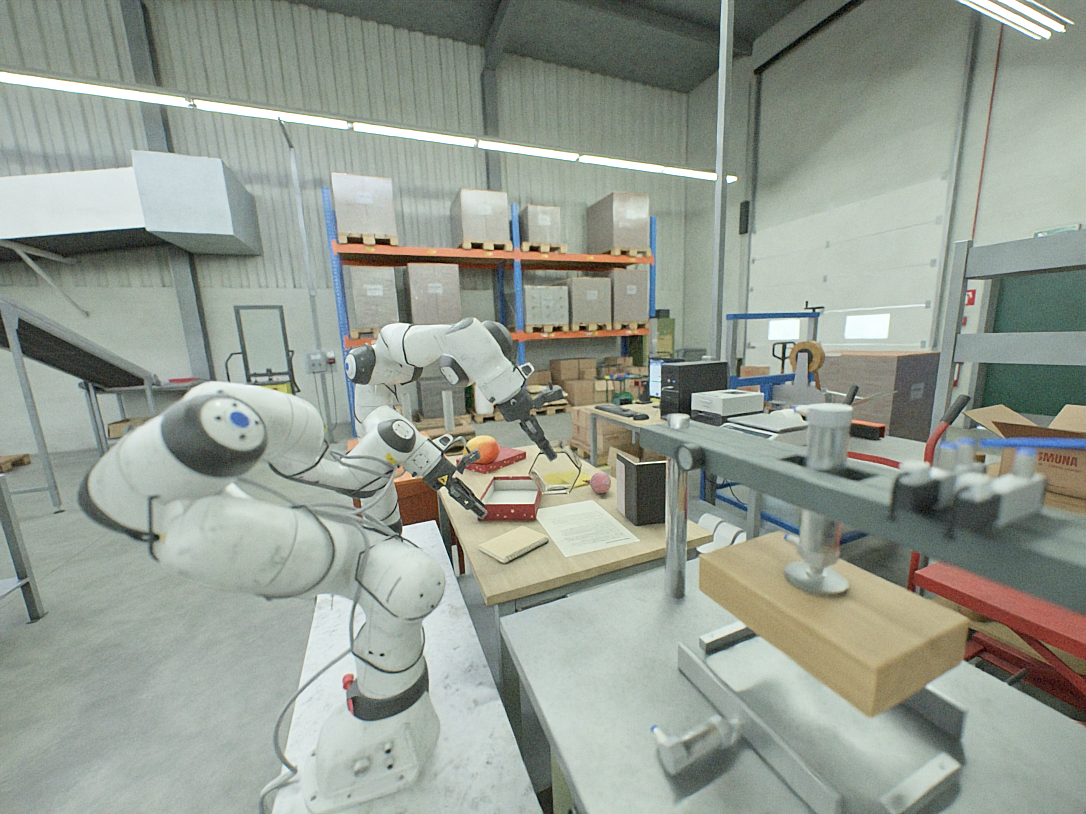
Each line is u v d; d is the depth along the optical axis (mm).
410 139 7275
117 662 1902
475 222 6574
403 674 676
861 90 6110
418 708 703
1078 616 1135
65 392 6044
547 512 1258
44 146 5615
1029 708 544
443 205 7658
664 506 1150
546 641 698
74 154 5737
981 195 5050
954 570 1367
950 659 455
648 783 471
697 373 2455
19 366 3516
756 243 7930
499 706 802
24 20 5365
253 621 2150
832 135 6543
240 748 1469
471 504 942
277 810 637
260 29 6291
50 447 6073
